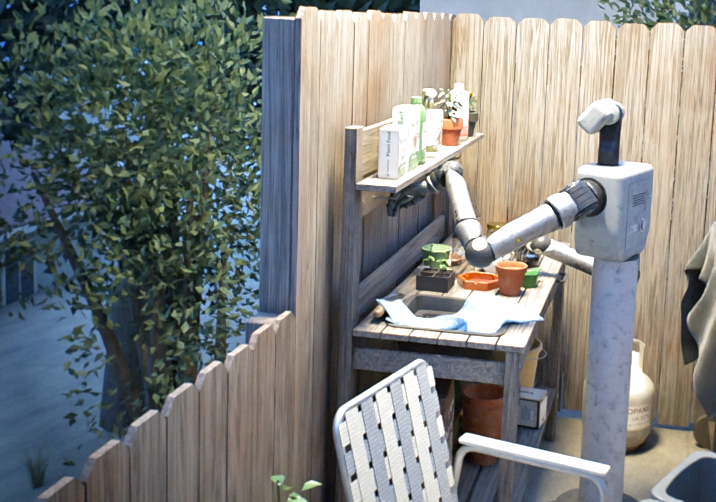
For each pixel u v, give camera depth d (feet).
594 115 10.618
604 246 10.614
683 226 14.415
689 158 14.273
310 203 9.196
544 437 14.360
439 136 12.050
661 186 14.394
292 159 8.841
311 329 9.467
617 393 10.974
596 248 10.685
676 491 6.914
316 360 9.671
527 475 11.407
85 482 5.789
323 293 9.737
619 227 10.464
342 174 10.068
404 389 8.816
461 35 14.581
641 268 14.600
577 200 10.160
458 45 14.608
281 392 8.788
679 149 14.279
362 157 9.792
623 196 10.430
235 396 7.800
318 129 9.276
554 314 13.996
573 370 14.976
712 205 14.304
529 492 12.687
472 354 9.970
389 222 11.961
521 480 11.278
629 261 10.781
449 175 10.524
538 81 14.489
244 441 8.040
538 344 13.641
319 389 9.822
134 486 6.342
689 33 14.044
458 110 13.016
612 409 10.989
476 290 11.416
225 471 7.719
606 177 10.455
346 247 9.735
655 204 14.443
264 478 8.539
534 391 12.894
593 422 11.063
